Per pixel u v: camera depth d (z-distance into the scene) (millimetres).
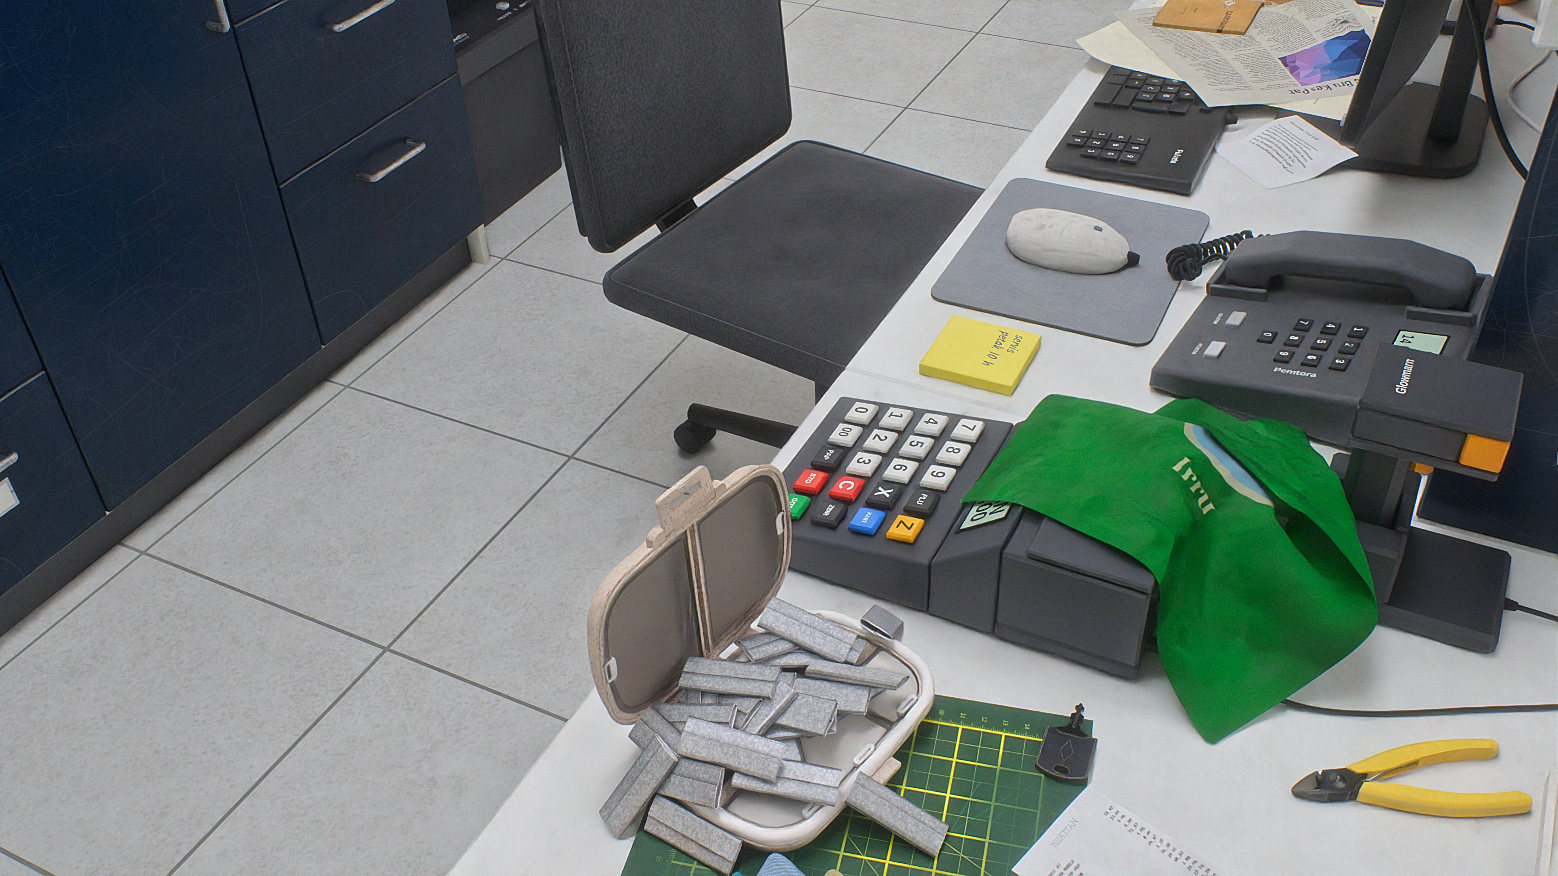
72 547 2034
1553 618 891
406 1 2288
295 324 2252
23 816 1727
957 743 834
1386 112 1425
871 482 965
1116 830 785
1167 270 1227
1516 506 938
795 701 802
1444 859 767
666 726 804
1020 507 878
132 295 1952
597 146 1721
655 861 777
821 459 984
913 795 806
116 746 1807
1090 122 1434
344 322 2354
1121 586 828
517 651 1913
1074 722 839
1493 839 776
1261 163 1376
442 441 2277
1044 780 811
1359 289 1127
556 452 2246
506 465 2224
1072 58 3344
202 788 1751
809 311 1702
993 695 865
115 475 2008
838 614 887
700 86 1842
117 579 2048
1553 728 834
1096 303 1190
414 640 1935
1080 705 849
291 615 1980
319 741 1803
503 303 2590
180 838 1694
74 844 1693
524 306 2580
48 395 1873
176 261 2005
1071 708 855
